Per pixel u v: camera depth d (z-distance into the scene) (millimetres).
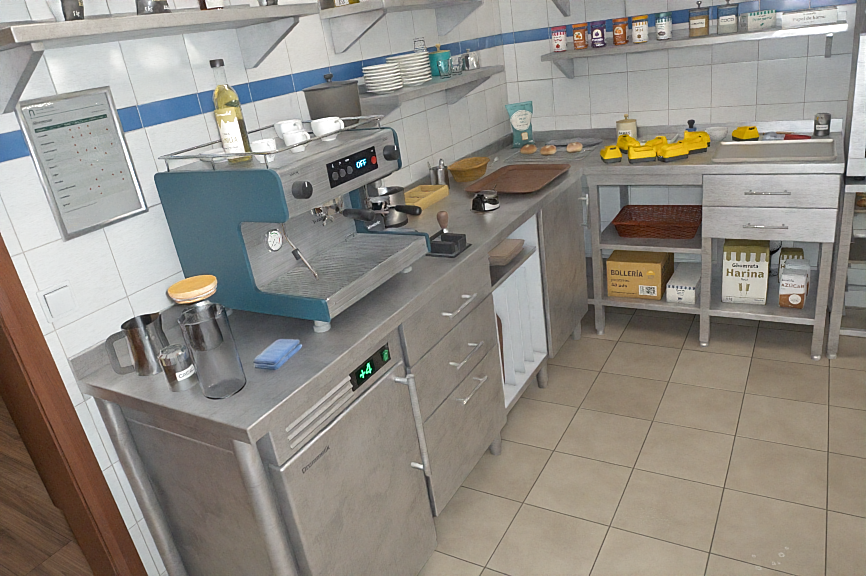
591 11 3132
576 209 2835
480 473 2330
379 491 1661
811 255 3072
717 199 2607
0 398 3469
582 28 3187
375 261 1713
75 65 1477
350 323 1612
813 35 2708
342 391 1496
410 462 1785
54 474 1599
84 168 1512
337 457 1495
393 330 1664
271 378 1398
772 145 2701
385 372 1659
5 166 1364
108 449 1631
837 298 2571
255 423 1238
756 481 2085
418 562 1870
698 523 1957
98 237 1563
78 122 1489
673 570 1809
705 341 2907
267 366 1433
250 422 1241
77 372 1523
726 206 2611
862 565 1723
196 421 1307
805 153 2505
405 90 2258
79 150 1498
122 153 1594
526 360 2685
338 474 1503
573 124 3413
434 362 1842
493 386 2214
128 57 1590
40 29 1143
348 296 1574
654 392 2648
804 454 2168
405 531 1791
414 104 2736
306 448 1398
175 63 1709
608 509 2070
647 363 2866
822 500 1964
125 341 1628
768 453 2201
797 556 1786
